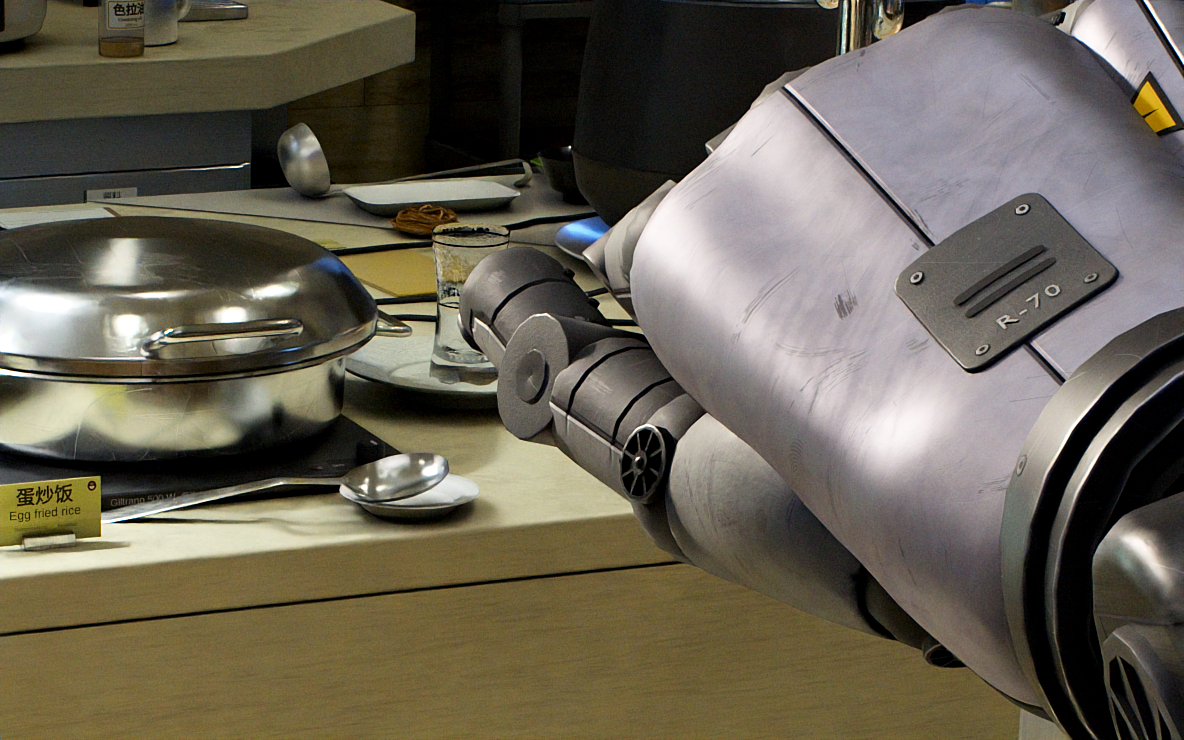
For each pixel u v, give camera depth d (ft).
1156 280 1.989
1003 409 1.980
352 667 8.961
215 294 9.104
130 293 9.054
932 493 1.994
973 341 2.038
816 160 2.225
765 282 2.186
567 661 9.227
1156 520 1.590
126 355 8.969
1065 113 2.150
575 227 12.607
